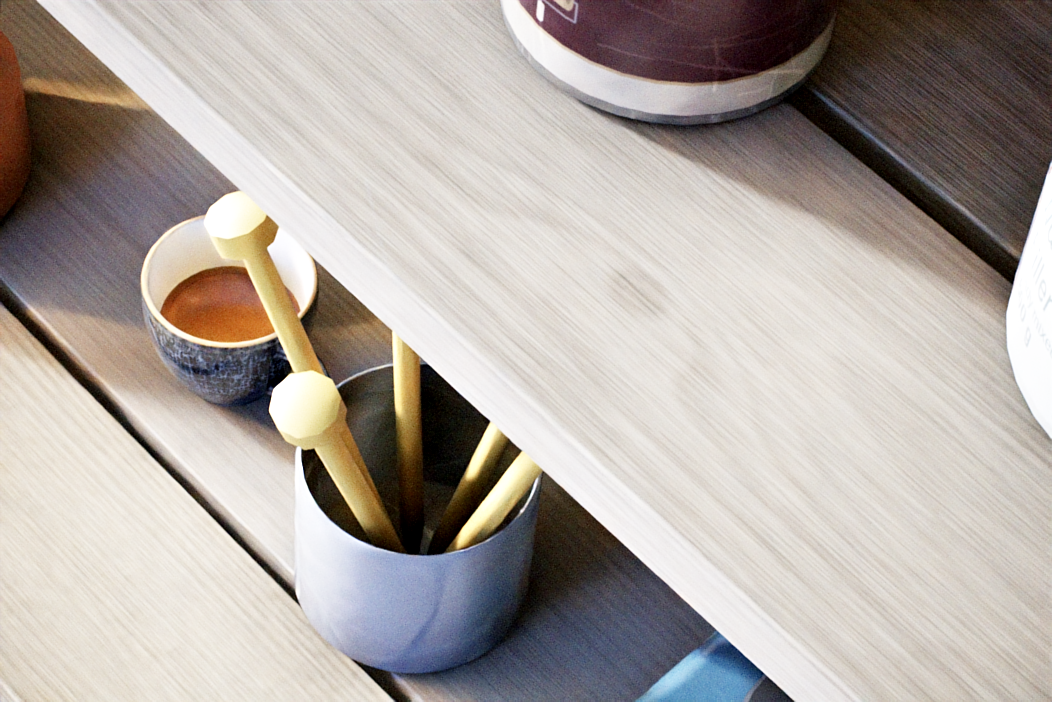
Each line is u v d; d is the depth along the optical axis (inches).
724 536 22.28
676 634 40.45
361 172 24.33
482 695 39.58
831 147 24.93
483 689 39.64
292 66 25.05
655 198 24.40
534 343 23.32
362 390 39.59
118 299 43.44
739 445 22.84
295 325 36.89
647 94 24.57
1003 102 25.44
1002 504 22.67
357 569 37.91
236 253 35.53
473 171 24.44
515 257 23.88
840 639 21.76
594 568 41.05
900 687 21.53
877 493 22.64
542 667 39.94
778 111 25.15
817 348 23.52
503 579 38.69
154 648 39.64
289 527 41.08
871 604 21.98
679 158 24.71
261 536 40.95
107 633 39.73
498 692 39.63
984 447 23.01
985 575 22.23
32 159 45.07
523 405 23.04
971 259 24.25
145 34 25.16
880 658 21.68
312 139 24.53
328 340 43.25
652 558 22.72
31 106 45.77
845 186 24.66
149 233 44.30
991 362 23.57
